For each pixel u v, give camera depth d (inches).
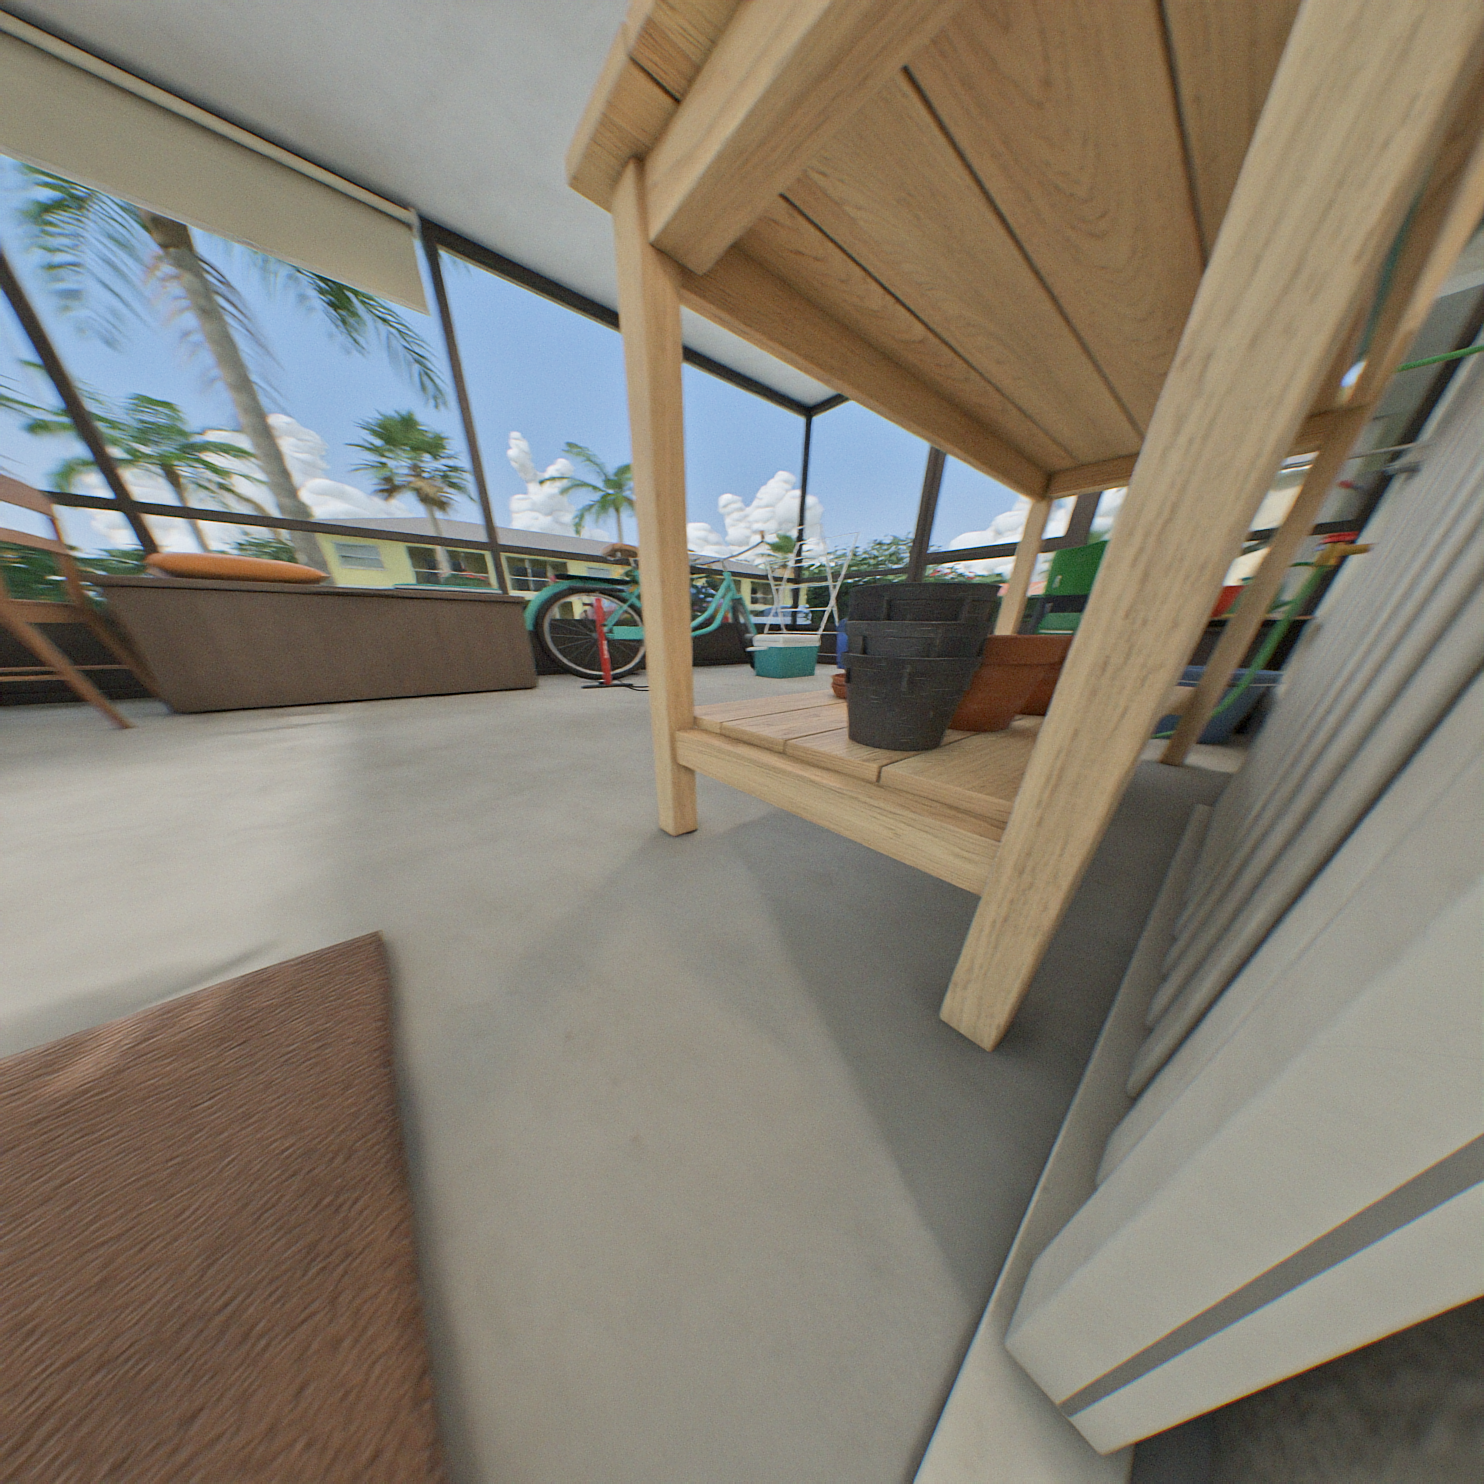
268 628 57.06
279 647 58.31
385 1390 6.40
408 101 53.18
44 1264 7.76
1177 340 21.14
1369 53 4.71
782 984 14.42
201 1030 12.03
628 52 10.89
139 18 46.12
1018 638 16.55
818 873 21.00
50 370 53.83
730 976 14.73
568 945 16.08
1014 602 44.56
